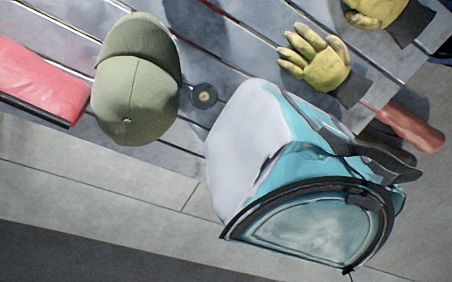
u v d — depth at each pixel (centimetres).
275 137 31.5
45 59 42.2
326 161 31.0
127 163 134.1
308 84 49.5
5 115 113.5
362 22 42.3
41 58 41.2
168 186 145.4
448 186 172.7
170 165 56.2
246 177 34.6
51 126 48.4
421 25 43.7
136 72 38.3
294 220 33.6
